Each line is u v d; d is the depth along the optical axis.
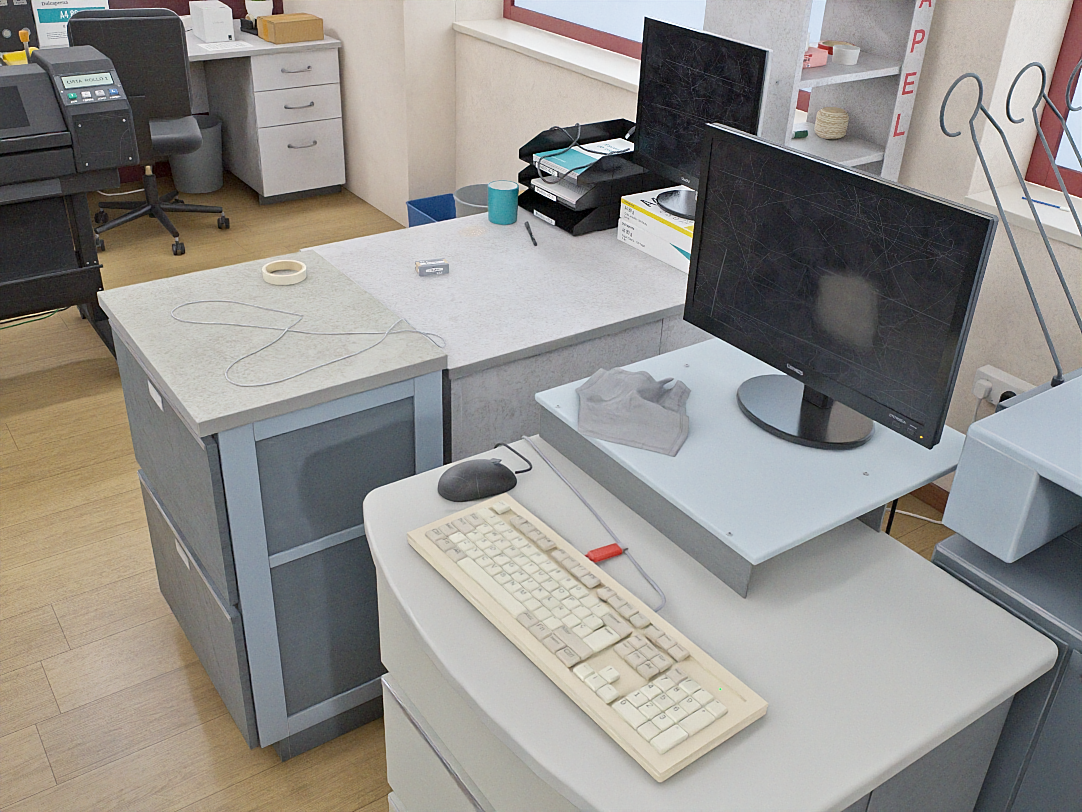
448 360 2.027
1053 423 1.258
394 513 1.373
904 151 2.828
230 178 5.382
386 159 4.845
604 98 3.818
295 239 4.686
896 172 2.780
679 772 1.023
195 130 4.476
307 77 4.846
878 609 1.242
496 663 1.142
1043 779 1.293
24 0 4.377
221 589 1.938
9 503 2.910
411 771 1.549
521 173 2.754
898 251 1.252
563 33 4.314
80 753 2.172
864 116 2.806
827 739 1.066
